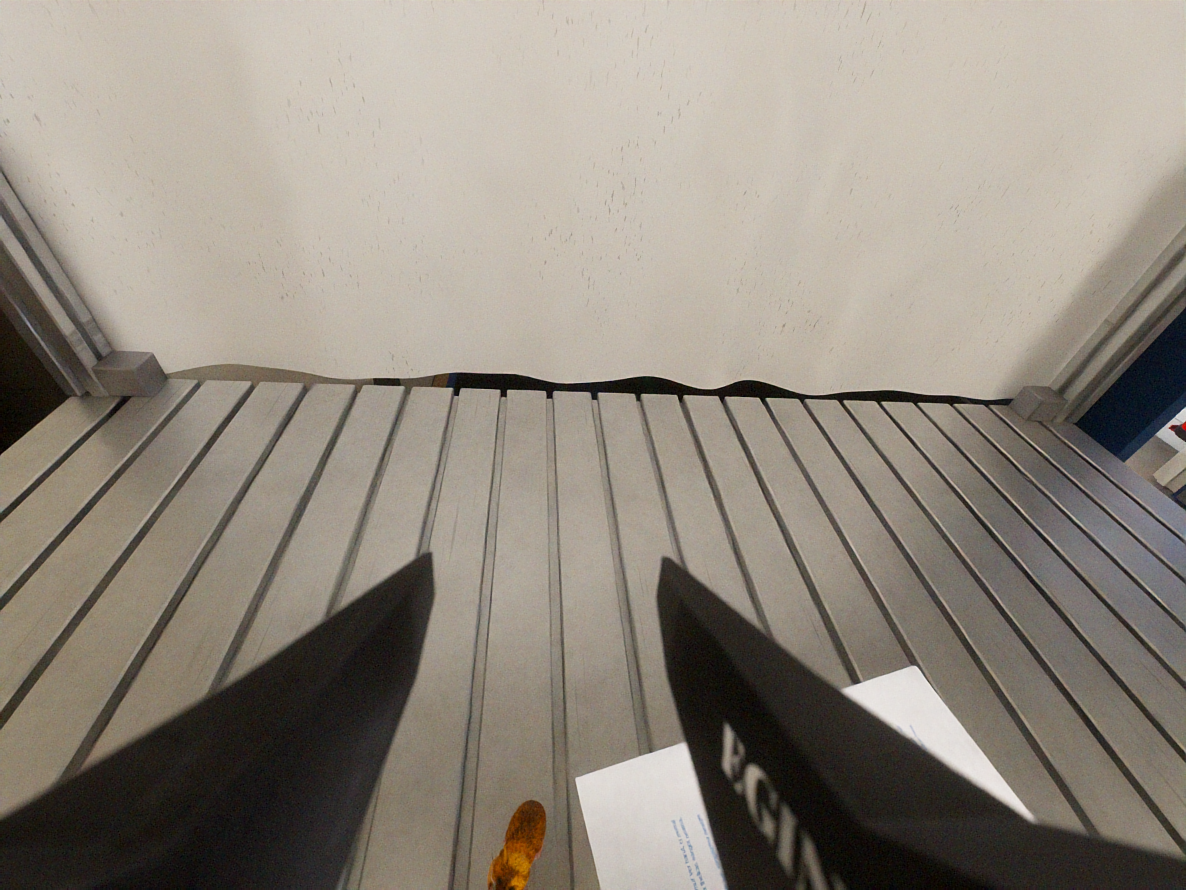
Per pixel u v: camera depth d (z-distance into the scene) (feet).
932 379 2.264
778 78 1.447
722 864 0.227
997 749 1.137
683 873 0.910
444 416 1.831
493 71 1.398
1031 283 1.978
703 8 1.358
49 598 1.171
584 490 1.620
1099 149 1.655
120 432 1.599
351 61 1.323
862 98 1.549
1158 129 1.633
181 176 1.493
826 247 1.842
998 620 1.405
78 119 1.367
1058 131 1.625
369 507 1.525
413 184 1.553
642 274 1.842
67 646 1.095
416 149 1.496
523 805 0.919
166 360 1.826
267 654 1.127
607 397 2.032
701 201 1.705
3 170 1.378
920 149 1.590
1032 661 1.318
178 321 1.776
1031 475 1.933
